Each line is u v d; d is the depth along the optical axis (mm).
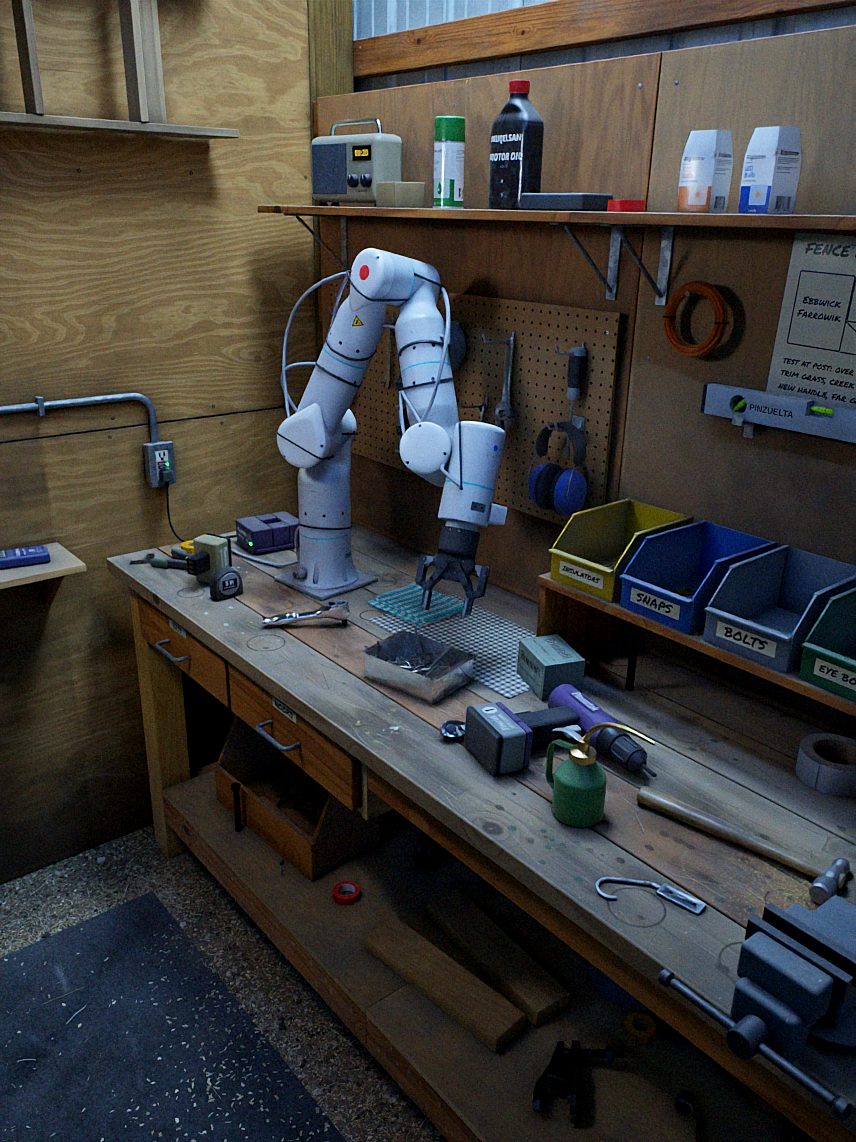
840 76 1422
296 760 1872
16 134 2075
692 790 1504
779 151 1394
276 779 2652
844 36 1406
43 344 2239
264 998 2243
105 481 2435
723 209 1521
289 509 2822
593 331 1865
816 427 1536
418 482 2456
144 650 2481
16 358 2210
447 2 2282
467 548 1770
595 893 1274
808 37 1446
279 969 2326
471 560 1783
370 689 1800
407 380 1907
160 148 2276
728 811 1454
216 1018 2182
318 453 2058
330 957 2045
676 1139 1662
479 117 2009
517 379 2059
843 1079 1010
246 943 2408
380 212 2020
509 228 2011
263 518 2544
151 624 2342
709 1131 1678
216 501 2657
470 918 2110
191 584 2281
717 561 1565
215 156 2366
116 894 2570
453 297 2163
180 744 2613
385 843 2412
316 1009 2214
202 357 2502
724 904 1258
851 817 1445
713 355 1692
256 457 2697
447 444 1773
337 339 1966
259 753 2619
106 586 2524
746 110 1547
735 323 1645
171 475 2464
